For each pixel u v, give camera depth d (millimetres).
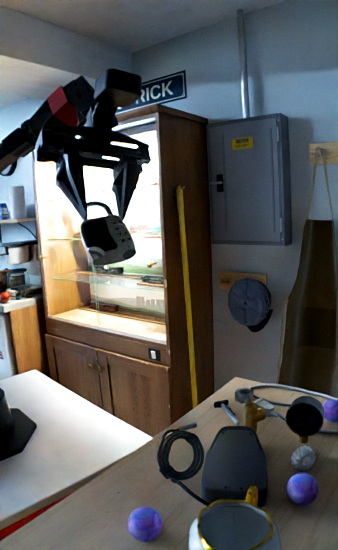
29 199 2810
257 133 1579
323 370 1664
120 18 1603
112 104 457
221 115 1766
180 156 1675
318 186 1556
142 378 1832
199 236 1835
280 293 1746
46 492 528
